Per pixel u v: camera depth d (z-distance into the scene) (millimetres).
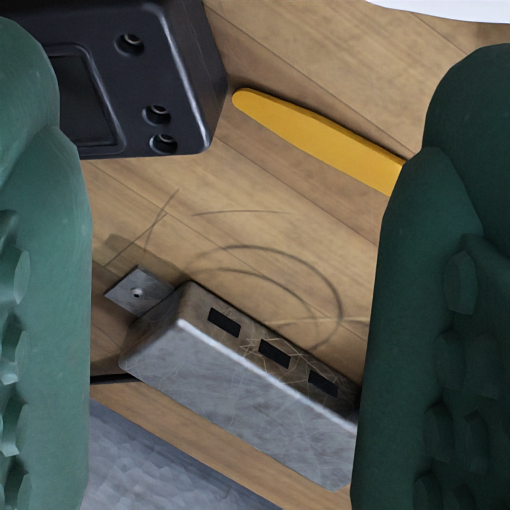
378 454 79
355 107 482
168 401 624
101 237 555
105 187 534
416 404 75
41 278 72
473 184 71
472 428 68
